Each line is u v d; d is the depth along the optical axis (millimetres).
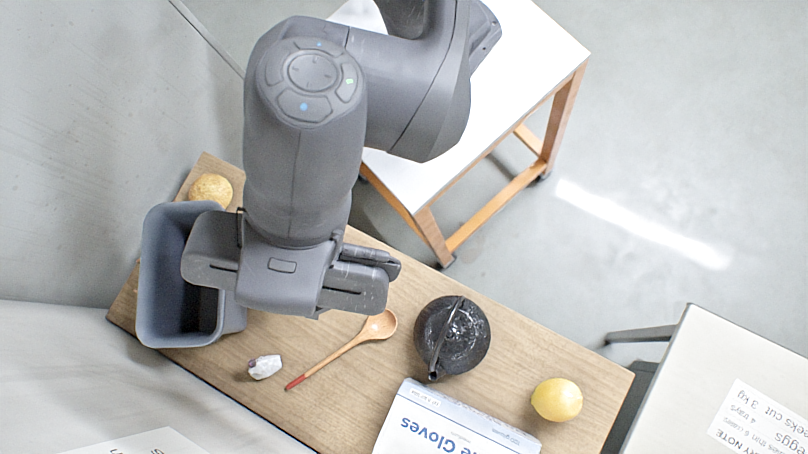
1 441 506
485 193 1848
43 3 695
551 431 852
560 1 1950
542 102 1088
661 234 1743
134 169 964
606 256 1753
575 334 1718
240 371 938
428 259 1830
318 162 384
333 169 395
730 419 950
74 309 965
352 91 376
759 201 1722
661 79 1843
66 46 748
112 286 1048
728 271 1694
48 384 656
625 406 1495
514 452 792
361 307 574
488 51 1079
